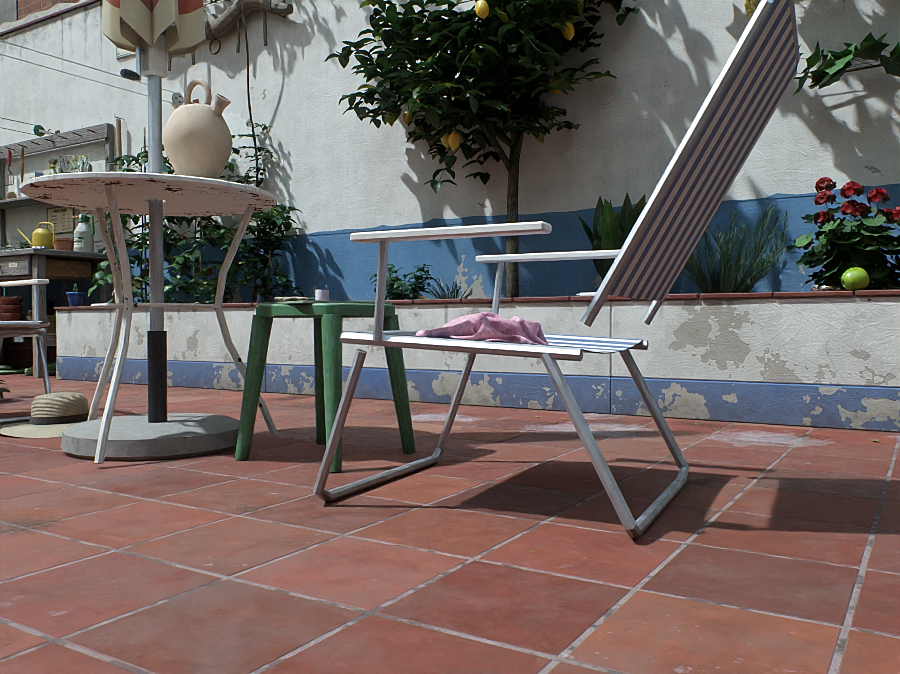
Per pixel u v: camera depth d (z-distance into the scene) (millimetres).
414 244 4070
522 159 3732
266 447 2199
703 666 800
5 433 2421
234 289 4780
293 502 1530
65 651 841
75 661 816
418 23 3369
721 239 2899
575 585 1046
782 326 2620
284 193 4548
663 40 3366
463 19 3201
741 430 2506
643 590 1029
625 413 2909
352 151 4277
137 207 2342
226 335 2300
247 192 2077
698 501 1528
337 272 4347
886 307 2458
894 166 2917
